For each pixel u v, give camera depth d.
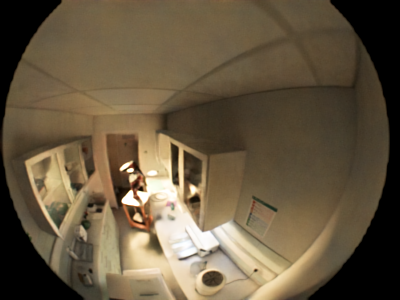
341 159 0.223
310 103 0.358
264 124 0.622
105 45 0.175
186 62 0.347
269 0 0.062
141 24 0.144
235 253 0.757
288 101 0.466
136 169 1.846
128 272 0.421
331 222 0.166
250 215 0.692
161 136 2.090
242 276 0.542
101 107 1.123
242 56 0.275
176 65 0.369
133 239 1.634
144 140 2.630
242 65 0.336
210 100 1.037
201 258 0.839
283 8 0.066
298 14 0.059
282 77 0.353
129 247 1.403
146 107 1.493
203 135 1.277
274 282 0.218
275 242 0.458
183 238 1.085
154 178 2.752
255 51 0.235
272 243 0.475
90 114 1.692
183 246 0.965
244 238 0.700
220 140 1.016
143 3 0.088
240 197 0.800
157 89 0.668
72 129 1.145
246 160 0.760
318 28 0.057
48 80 0.163
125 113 2.209
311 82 0.295
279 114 0.526
